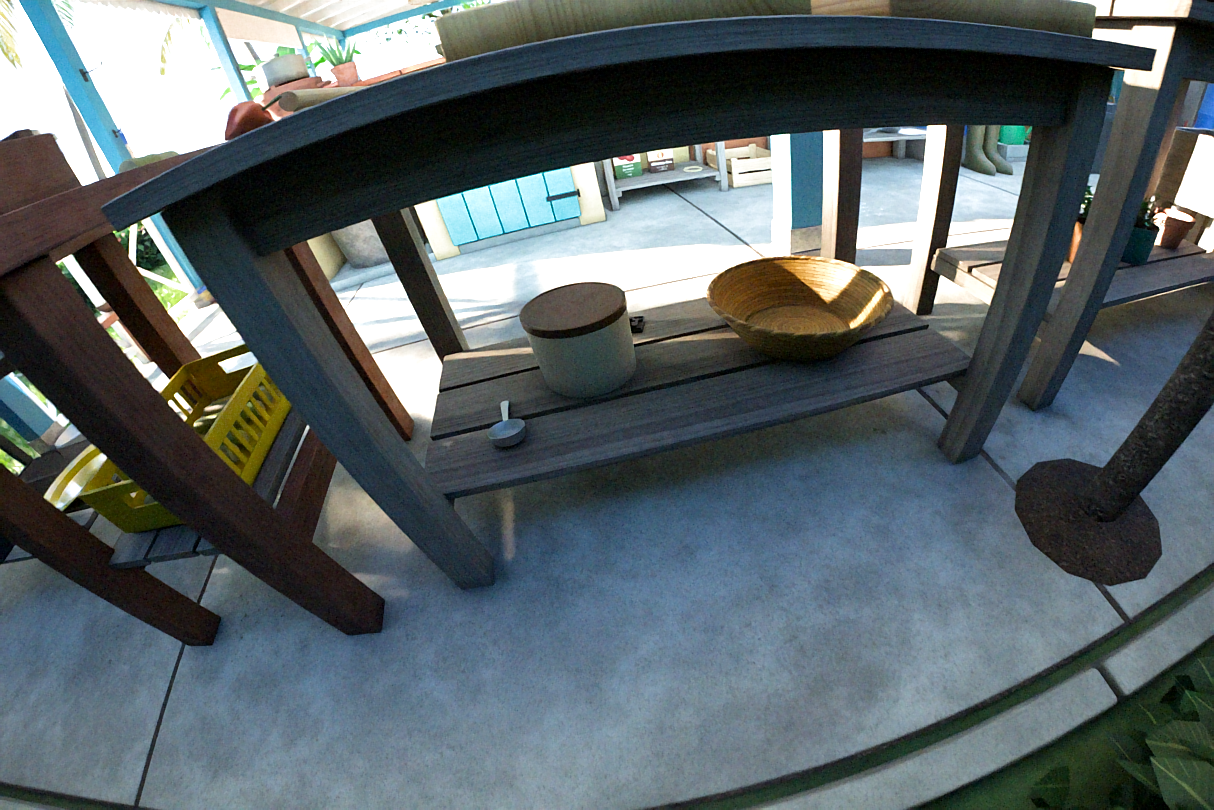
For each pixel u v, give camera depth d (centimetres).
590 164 194.7
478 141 33.1
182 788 47.4
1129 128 43.2
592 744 52.8
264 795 47.7
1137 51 26.8
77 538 50.5
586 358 73.6
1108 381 82.2
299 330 40.1
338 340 88.5
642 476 89.4
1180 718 24.3
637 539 78.4
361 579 79.6
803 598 64.3
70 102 632.9
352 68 188.7
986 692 46.3
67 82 150.4
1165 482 59.8
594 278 163.2
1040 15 29.2
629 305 143.1
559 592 72.6
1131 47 26.6
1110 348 90.2
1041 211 44.3
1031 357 93.9
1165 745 21.2
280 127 25.8
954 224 160.5
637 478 89.2
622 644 64.0
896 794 35.5
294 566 55.5
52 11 127.7
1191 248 84.8
